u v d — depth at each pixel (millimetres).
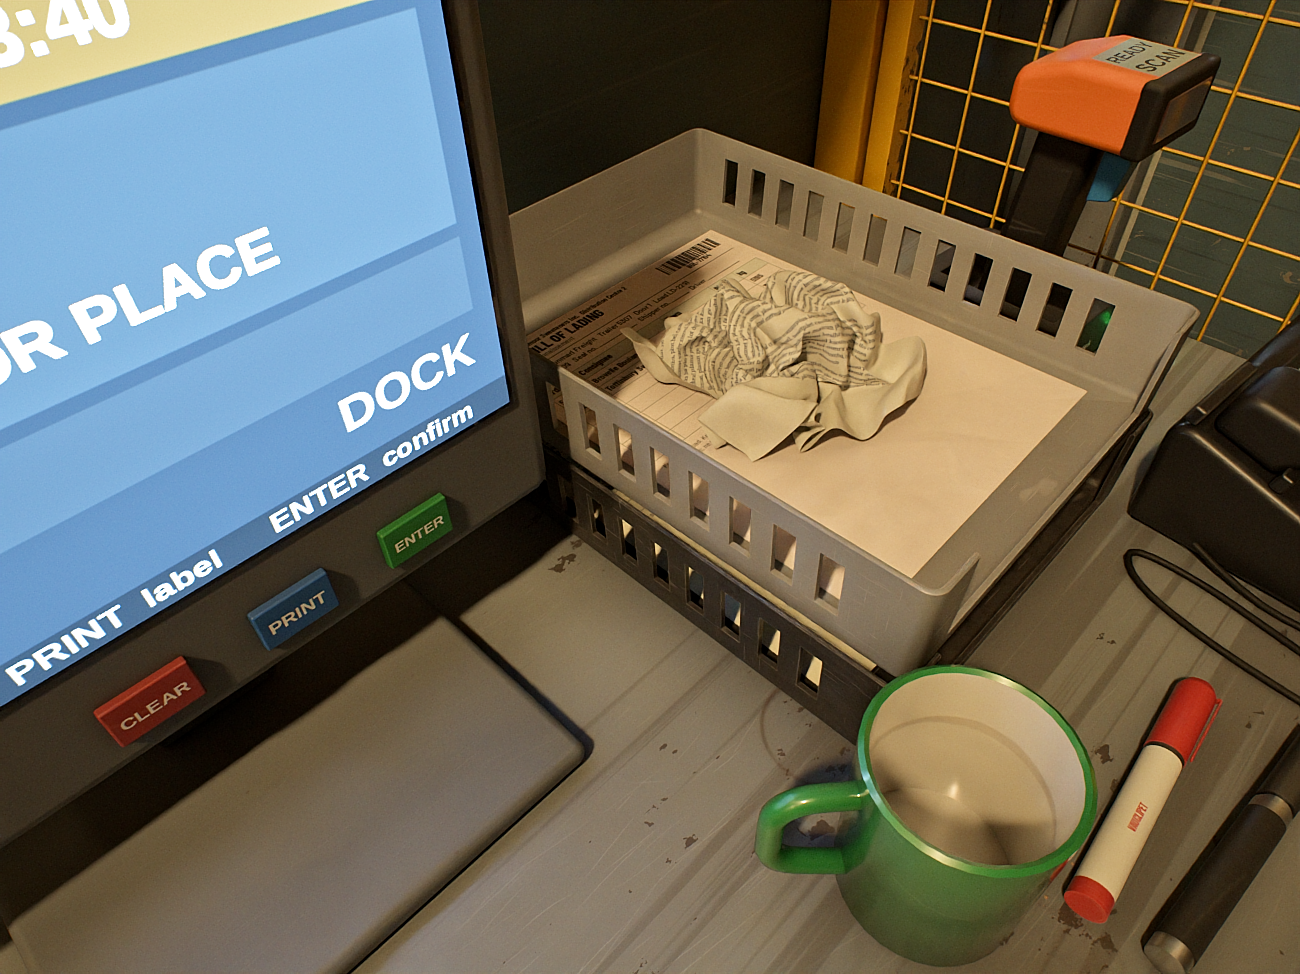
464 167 324
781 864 354
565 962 362
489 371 383
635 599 494
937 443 476
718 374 506
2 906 369
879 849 320
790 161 585
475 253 347
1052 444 474
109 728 327
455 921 375
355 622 467
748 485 372
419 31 286
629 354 539
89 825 392
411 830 387
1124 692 445
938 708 361
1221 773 413
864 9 784
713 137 620
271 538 342
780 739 431
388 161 301
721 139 616
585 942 367
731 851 393
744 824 401
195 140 254
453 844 382
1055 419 488
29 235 235
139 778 407
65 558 286
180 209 260
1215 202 1733
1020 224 597
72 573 290
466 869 390
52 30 218
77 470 275
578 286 596
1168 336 471
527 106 621
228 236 274
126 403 276
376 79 284
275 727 424
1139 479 551
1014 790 366
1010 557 409
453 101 307
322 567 370
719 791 413
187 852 382
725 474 379
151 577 312
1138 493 515
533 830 402
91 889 372
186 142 252
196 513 313
